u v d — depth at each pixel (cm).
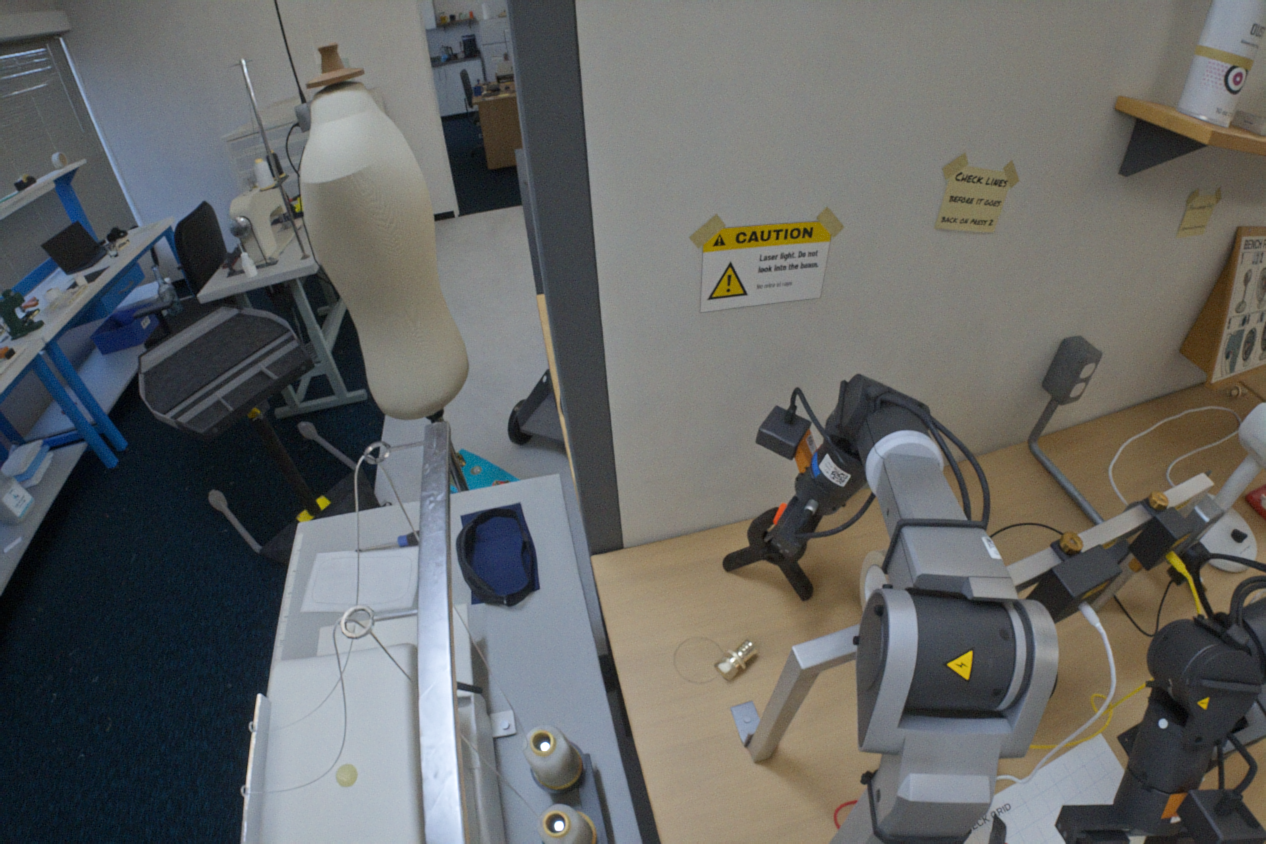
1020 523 75.2
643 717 59.1
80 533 188.6
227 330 168.0
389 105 354.9
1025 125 48.2
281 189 179.8
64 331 191.8
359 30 313.9
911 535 28.2
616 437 63.7
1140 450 85.0
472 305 312.2
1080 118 48.6
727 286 53.8
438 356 102.6
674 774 54.0
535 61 36.5
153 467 220.5
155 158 316.2
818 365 64.1
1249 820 20.5
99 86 268.6
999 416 82.0
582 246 47.6
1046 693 21.4
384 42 324.6
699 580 72.8
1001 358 72.4
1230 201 63.0
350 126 72.9
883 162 48.4
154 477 215.3
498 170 522.4
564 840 47.6
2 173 204.0
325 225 75.9
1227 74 38.0
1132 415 92.4
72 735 123.2
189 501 203.7
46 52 227.2
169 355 159.1
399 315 92.8
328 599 86.4
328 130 71.8
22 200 196.8
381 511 101.3
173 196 338.9
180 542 186.8
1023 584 40.0
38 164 231.5
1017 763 50.2
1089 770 47.7
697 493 74.0
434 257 97.3
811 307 58.2
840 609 68.1
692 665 63.7
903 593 25.4
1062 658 58.8
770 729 46.1
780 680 41.4
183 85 292.7
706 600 70.4
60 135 249.0
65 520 194.2
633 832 60.2
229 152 288.4
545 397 225.1
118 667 143.9
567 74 37.7
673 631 67.3
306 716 40.7
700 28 37.3
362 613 84.6
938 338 66.2
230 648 153.8
